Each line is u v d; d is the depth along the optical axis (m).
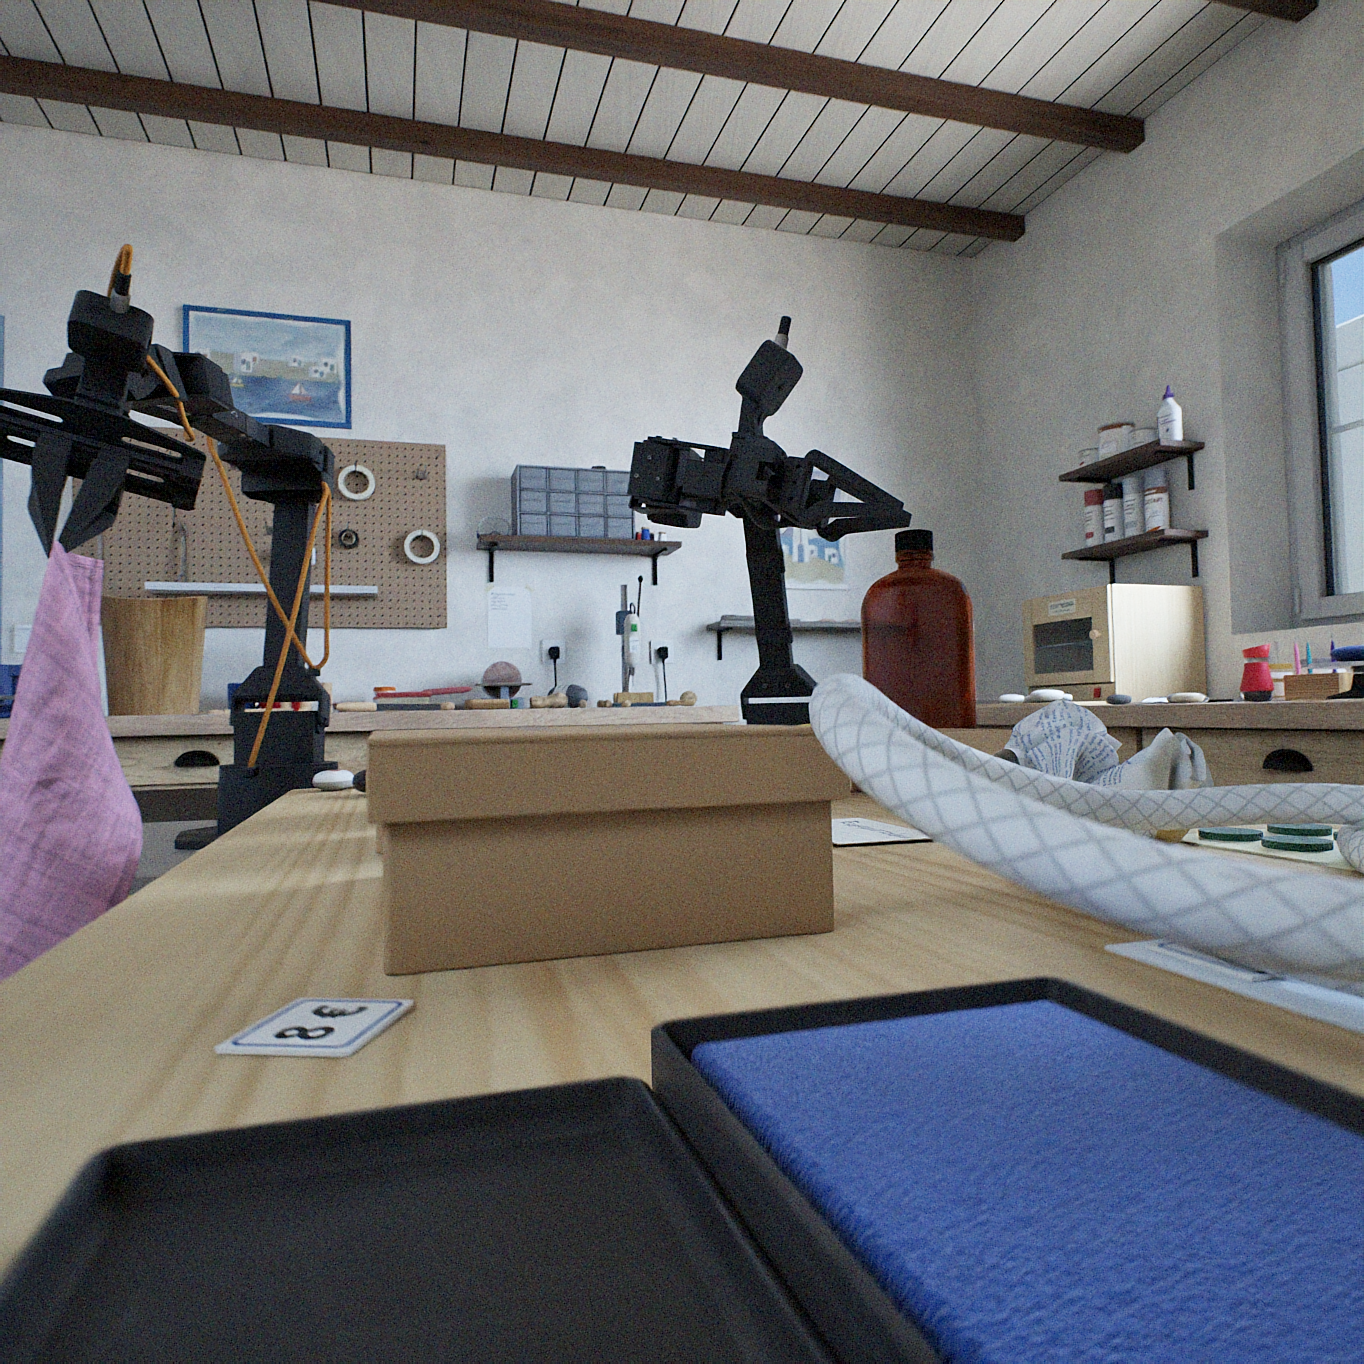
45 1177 0.127
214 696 2.916
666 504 0.772
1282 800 0.331
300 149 2.983
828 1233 0.081
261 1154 0.121
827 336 3.585
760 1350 0.085
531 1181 0.117
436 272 3.170
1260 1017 0.181
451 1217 0.109
